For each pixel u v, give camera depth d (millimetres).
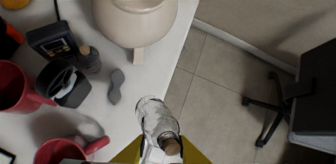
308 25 1043
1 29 330
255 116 1454
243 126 1423
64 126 392
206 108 1398
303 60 986
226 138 1385
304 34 1121
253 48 1463
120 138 408
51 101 333
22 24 412
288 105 1400
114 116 414
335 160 1514
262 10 1091
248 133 1420
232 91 1455
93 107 410
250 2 1072
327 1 852
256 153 1404
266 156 1414
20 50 402
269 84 1525
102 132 404
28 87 314
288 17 1055
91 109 408
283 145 1455
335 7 861
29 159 368
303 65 976
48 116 390
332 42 813
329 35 1040
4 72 345
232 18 1263
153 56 451
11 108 293
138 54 387
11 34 355
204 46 1479
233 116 1423
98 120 407
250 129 1429
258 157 1401
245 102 1408
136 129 417
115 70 431
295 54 1338
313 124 800
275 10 1049
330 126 710
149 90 436
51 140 296
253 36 1350
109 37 336
